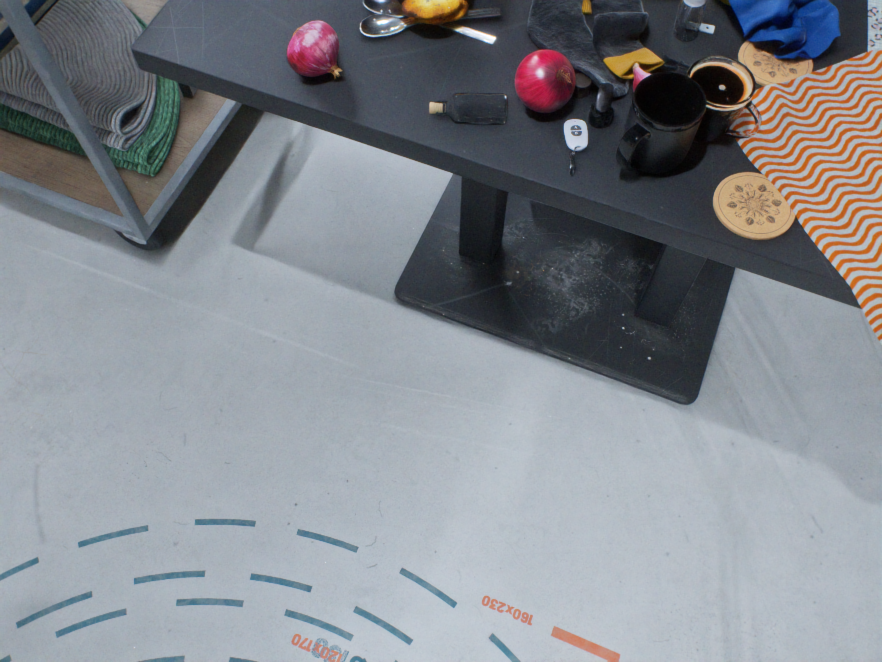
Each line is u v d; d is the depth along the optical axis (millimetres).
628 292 1805
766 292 1819
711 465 1635
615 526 1578
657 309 1716
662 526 1578
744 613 1504
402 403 1698
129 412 1689
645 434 1665
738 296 1815
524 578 1533
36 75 1727
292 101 1081
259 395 1707
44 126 1759
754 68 1099
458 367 1736
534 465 1635
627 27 1096
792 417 1682
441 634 1488
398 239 1886
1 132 1811
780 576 1534
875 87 1088
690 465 1635
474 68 1107
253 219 1913
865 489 1611
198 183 1962
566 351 1738
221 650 1476
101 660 1468
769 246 973
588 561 1548
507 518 1586
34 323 1786
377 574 1537
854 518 1585
